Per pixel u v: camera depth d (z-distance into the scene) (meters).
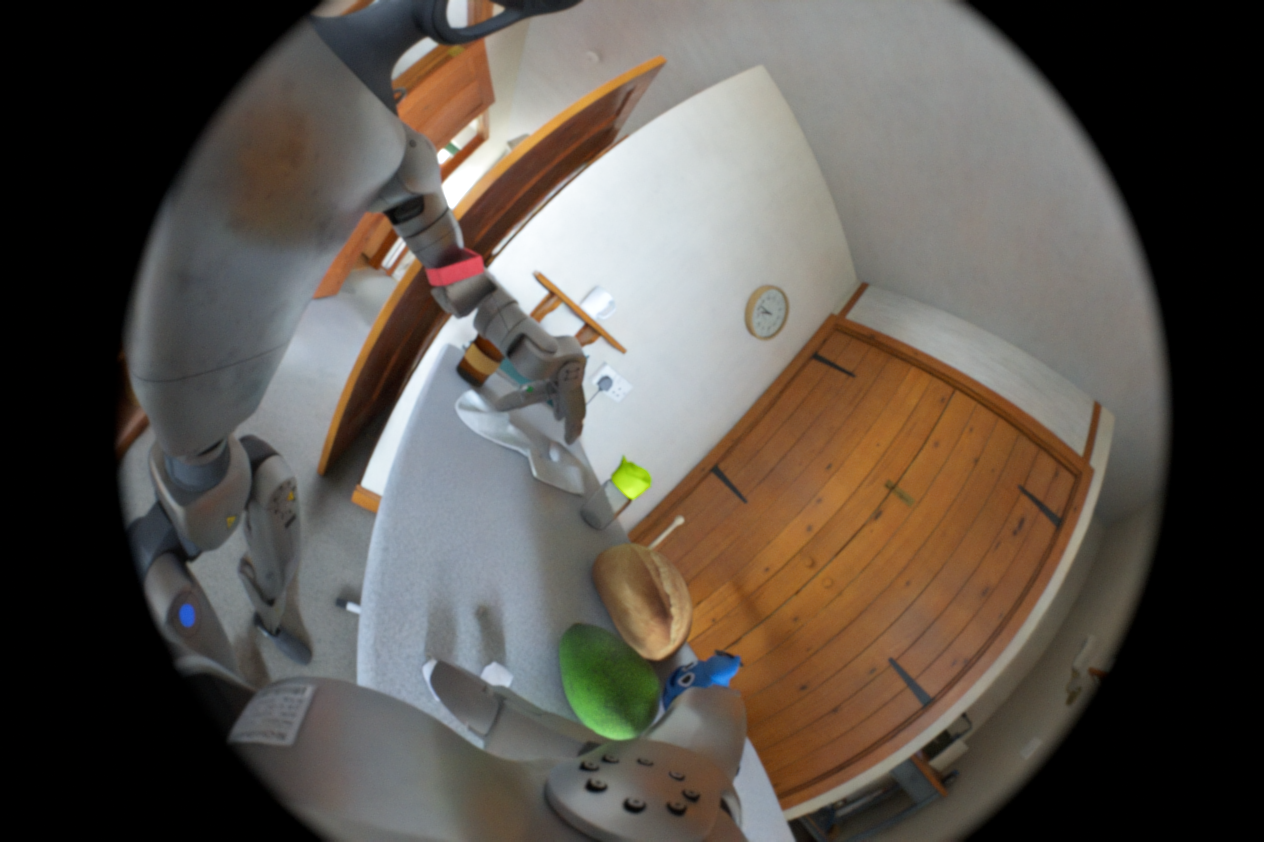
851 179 0.892
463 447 0.347
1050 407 0.491
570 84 1.333
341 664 0.387
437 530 0.220
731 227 0.994
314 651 0.342
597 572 0.311
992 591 0.472
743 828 0.092
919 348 1.050
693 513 1.451
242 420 0.111
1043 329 0.474
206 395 0.058
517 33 0.788
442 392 0.400
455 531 0.237
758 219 1.016
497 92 1.471
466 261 0.298
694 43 0.657
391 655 0.106
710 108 0.705
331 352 1.213
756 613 1.024
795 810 0.397
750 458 1.403
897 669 0.575
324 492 0.741
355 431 0.986
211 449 0.080
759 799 0.131
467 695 0.082
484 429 0.410
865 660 0.671
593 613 0.283
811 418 1.291
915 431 0.938
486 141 2.401
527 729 0.072
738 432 1.496
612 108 0.786
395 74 0.854
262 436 0.569
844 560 0.920
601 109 0.729
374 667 0.091
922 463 0.871
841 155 0.817
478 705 0.079
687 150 0.778
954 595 0.574
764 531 1.188
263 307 0.088
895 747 0.378
